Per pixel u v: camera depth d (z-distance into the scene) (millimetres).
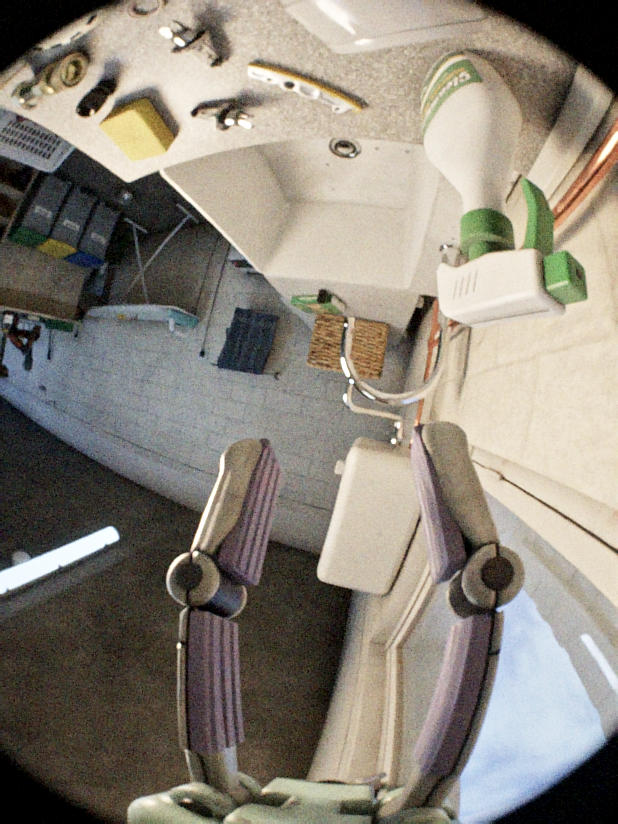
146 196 1404
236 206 588
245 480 64
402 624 518
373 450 597
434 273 585
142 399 2057
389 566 571
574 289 56
